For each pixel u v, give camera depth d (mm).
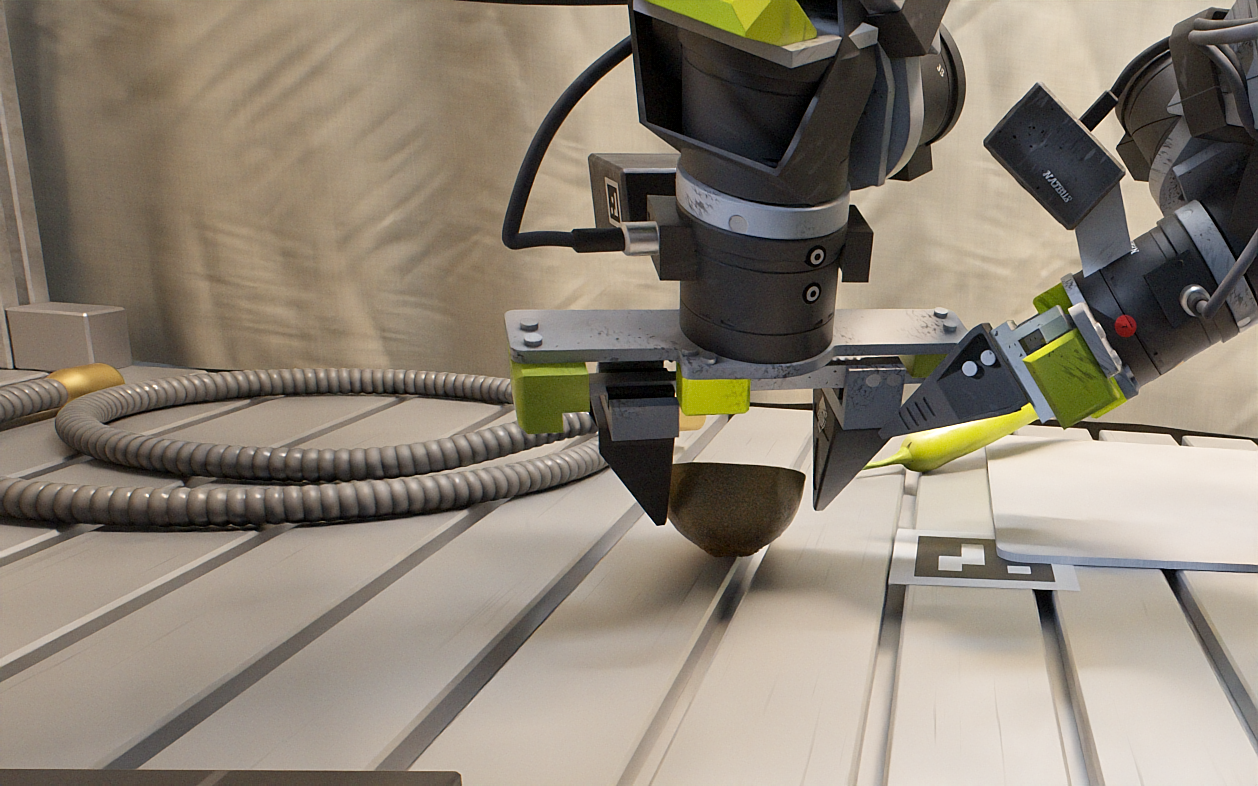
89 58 691
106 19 687
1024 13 772
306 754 311
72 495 447
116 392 598
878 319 468
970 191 800
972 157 794
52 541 443
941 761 344
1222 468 747
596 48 733
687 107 377
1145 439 832
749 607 445
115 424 594
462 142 744
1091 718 382
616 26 736
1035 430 822
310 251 738
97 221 713
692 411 418
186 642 367
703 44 358
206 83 699
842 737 352
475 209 753
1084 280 474
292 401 678
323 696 342
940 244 808
